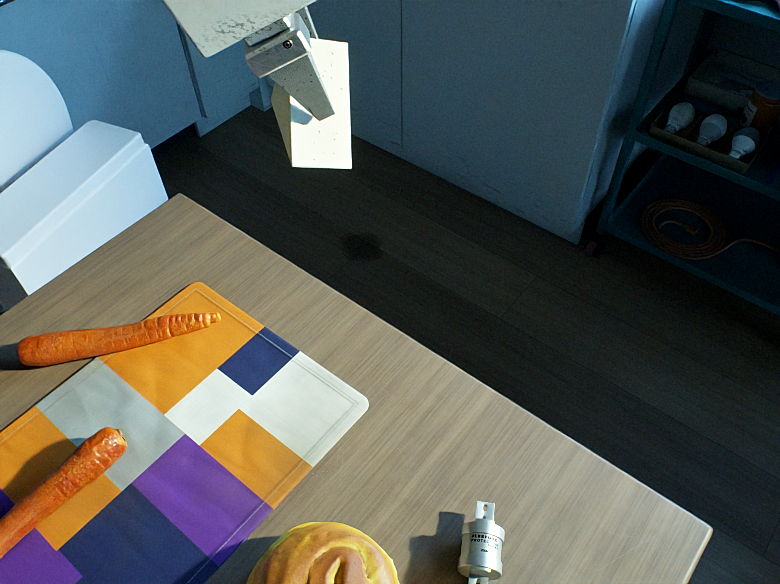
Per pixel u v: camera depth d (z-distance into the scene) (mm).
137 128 1966
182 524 461
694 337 1692
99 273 619
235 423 512
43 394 534
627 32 1364
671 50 1710
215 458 493
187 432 508
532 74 1557
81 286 608
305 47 275
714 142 1531
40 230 1094
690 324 1719
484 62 1625
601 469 486
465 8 1561
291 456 494
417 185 2084
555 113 1584
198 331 570
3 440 504
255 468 488
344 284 1823
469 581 421
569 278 1826
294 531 423
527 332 1710
